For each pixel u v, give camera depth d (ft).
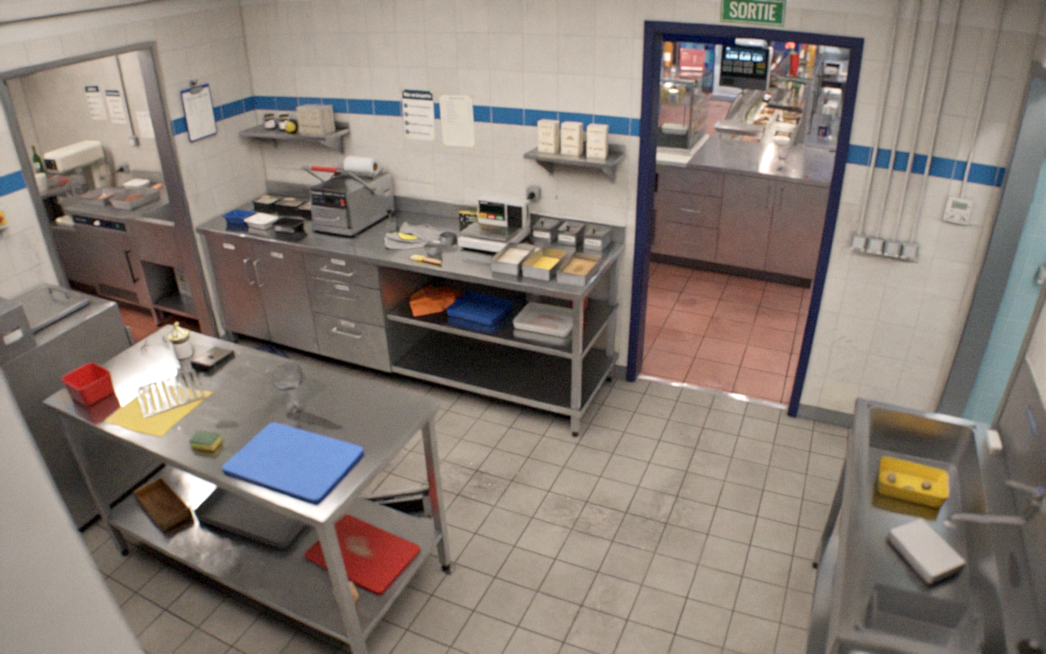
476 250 12.378
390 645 8.618
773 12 9.774
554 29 11.281
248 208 14.744
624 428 12.642
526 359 13.579
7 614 2.565
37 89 17.577
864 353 11.683
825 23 9.554
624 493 11.139
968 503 7.115
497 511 10.822
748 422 12.711
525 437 12.455
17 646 2.621
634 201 12.176
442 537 9.375
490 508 10.882
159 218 15.423
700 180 17.301
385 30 12.521
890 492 7.503
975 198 9.761
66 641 2.856
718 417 12.870
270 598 8.263
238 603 9.130
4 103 9.546
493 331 12.291
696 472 11.540
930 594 6.287
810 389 12.436
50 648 2.778
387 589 8.449
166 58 12.205
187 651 8.380
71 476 9.781
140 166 17.132
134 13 11.320
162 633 8.603
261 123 14.770
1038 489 5.485
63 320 9.612
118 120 16.682
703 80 41.166
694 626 8.820
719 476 11.433
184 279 15.931
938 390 11.393
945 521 5.840
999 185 9.521
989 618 5.594
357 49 12.948
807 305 16.778
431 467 8.763
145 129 16.401
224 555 8.865
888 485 7.464
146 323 16.376
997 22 8.554
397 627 8.873
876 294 11.126
